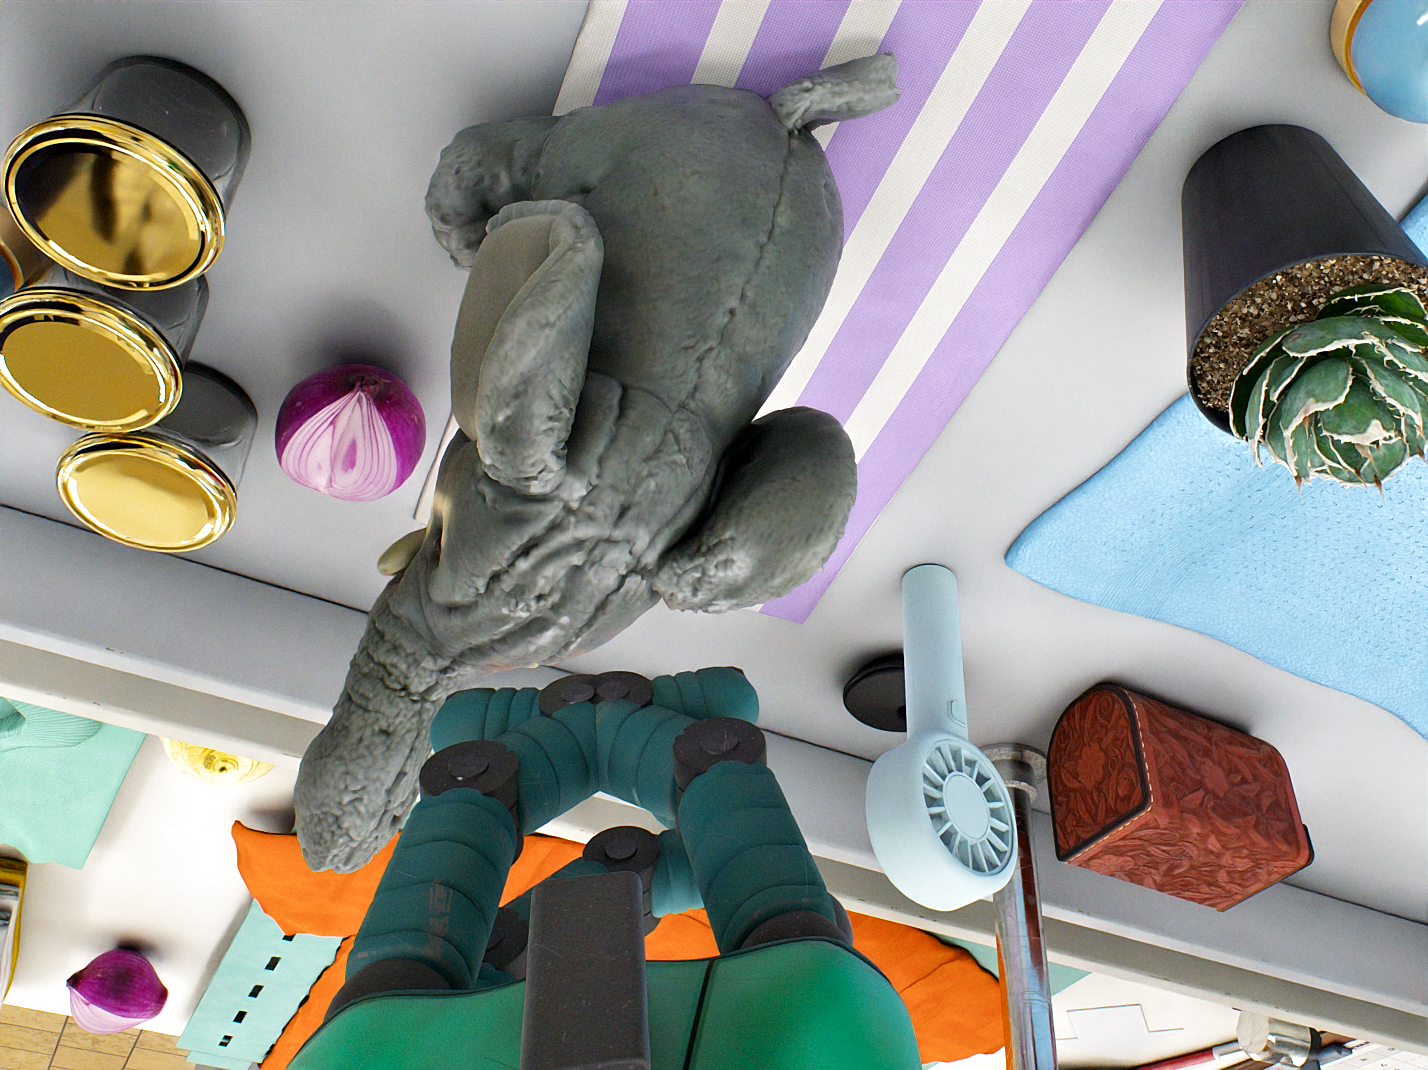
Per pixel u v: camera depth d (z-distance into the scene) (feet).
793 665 2.773
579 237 1.401
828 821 2.862
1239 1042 3.835
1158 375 2.177
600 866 0.867
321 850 1.456
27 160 1.649
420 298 2.089
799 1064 0.559
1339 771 3.029
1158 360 2.153
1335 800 3.120
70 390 1.925
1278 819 2.678
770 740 2.927
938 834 2.088
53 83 1.829
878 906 3.026
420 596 1.529
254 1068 7.539
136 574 2.484
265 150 1.900
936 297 2.054
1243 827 2.607
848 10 1.722
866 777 2.987
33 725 2.740
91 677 2.522
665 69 1.786
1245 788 2.685
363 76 1.813
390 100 1.838
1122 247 1.994
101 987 3.653
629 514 1.439
